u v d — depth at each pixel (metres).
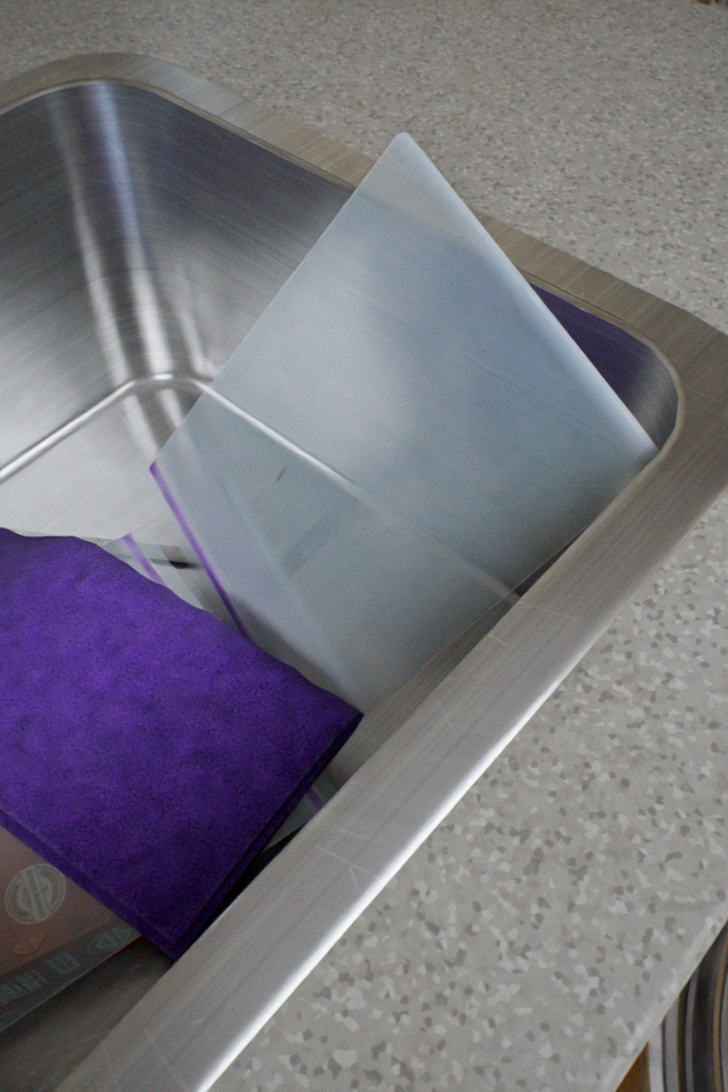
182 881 0.361
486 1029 0.217
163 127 0.463
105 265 0.525
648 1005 0.219
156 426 0.563
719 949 0.471
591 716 0.261
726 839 0.240
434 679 0.461
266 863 0.411
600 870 0.237
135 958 0.390
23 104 0.451
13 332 0.507
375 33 0.482
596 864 0.237
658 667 0.269
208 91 0.450
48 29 0.494
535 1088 0.210
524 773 0.252
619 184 0.402
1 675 0.414
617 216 0.390
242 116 0.437
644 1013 0.218
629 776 0.251
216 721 0.397
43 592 0.436
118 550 0.508
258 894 0.233
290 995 0.222
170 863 0.365
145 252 0.524
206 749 0.391
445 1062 0.213
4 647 0.420
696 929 0.228
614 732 0.258
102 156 0.485
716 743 0.255
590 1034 0.215
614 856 0.238
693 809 0.245
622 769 0.252
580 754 0.254
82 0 0.511
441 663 0.466
